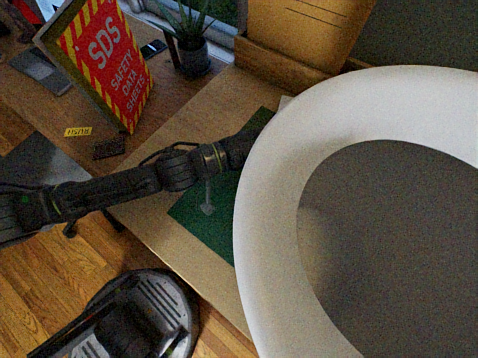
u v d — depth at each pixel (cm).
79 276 118.9
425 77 16.7
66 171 96.1
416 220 29.0
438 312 24.9
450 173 23.2
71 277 118.8
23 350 105.4
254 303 10.2
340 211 40.9
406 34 49.3
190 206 45.8
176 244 42.7
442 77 16.6
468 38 44.1
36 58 84.7
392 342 26.2
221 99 59.2
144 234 43.7
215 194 46.8
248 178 13.1
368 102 17.2
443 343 22.4
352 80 16.6
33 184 93.0
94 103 58.3
